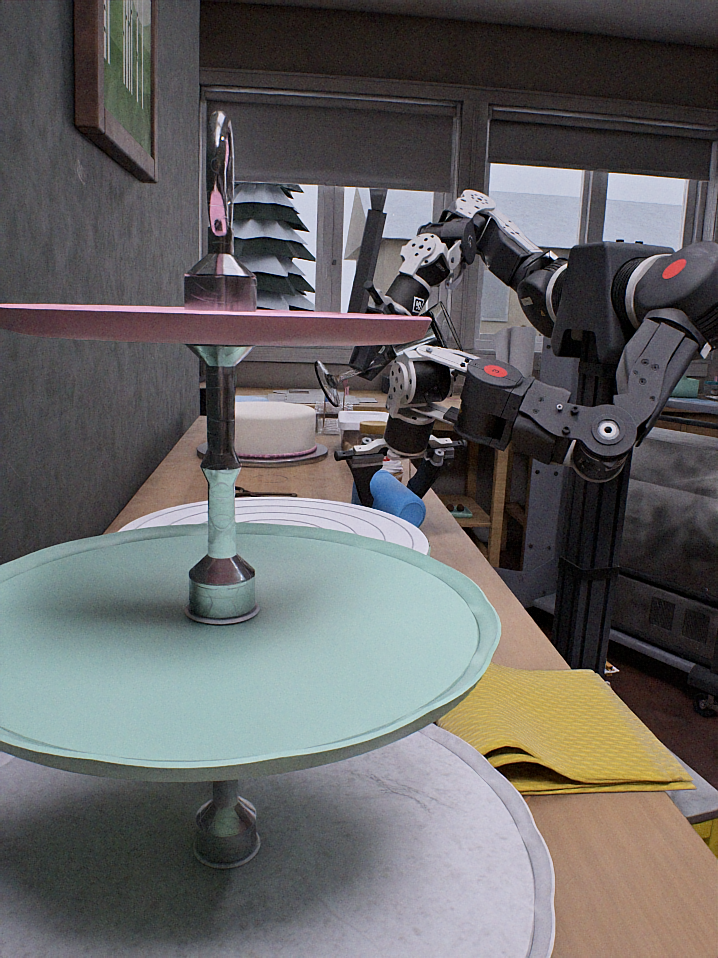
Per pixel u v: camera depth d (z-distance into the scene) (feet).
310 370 11.390
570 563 3.455
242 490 3.641
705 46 10.811
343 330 0.738
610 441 2.448
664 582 7.337
